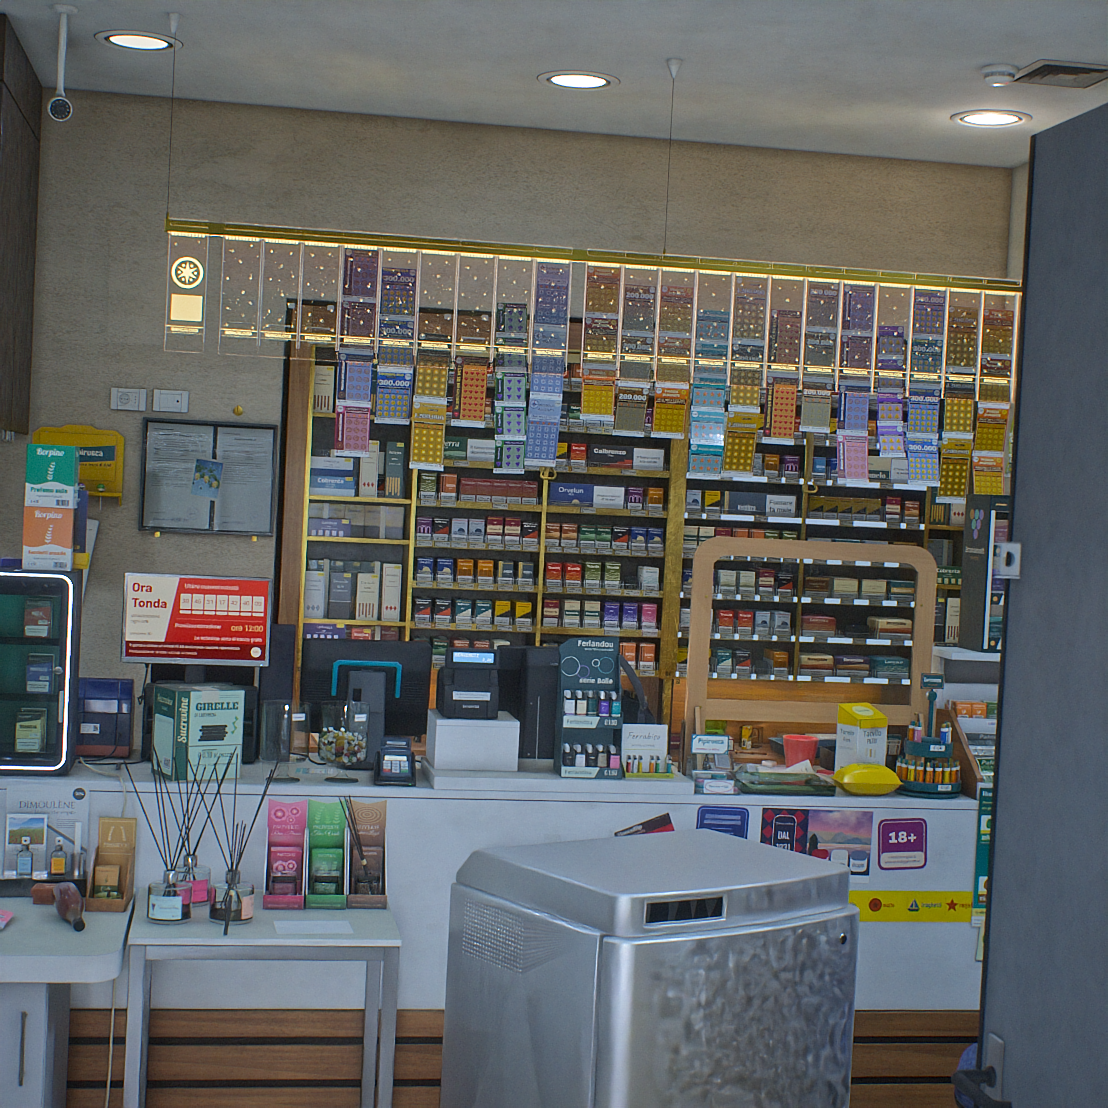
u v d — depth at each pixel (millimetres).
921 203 6752
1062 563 2385
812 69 5424
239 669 5205
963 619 5461
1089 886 2272
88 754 5042
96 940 4103
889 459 6810
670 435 5464
